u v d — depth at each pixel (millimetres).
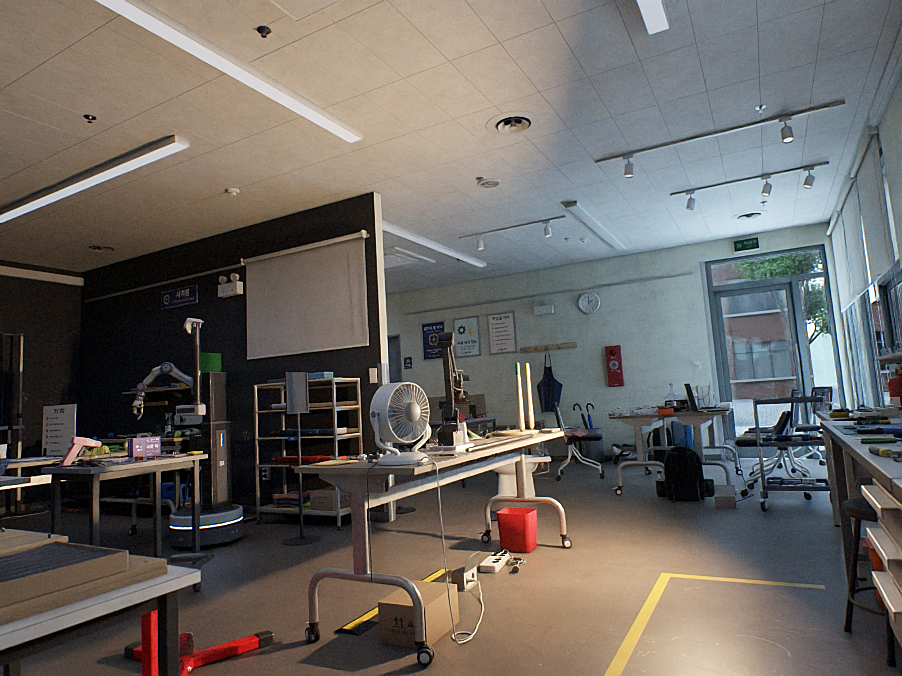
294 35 2863
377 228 5042
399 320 9767
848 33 3094
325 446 5111
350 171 4595
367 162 4443
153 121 3615
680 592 2709
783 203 6072
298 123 3763
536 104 3700
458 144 4222
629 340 7919
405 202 5390
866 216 4588
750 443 4861
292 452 5292
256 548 4075
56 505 2876
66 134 3702
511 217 6034
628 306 7959
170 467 3088
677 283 7671
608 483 6017
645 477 6263
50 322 6808
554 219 6123
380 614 2355
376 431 2284
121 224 5509
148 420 6336
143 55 2941
